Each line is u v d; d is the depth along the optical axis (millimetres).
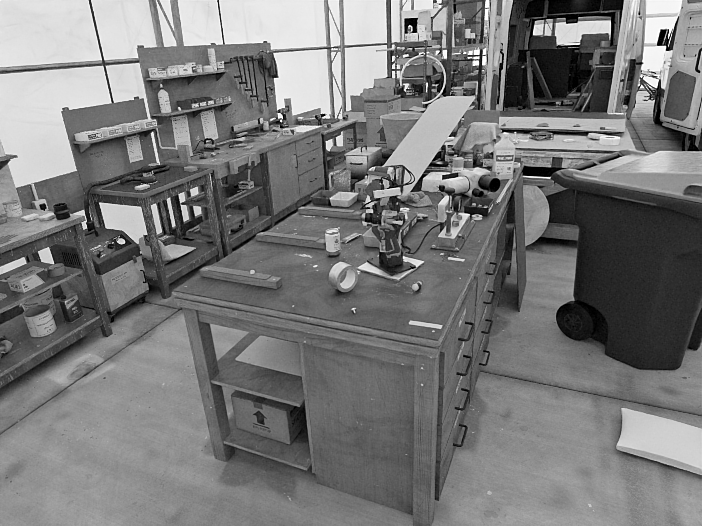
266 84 5836
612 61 7762
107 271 3447
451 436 2048
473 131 3635
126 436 2523
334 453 2065
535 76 9706
